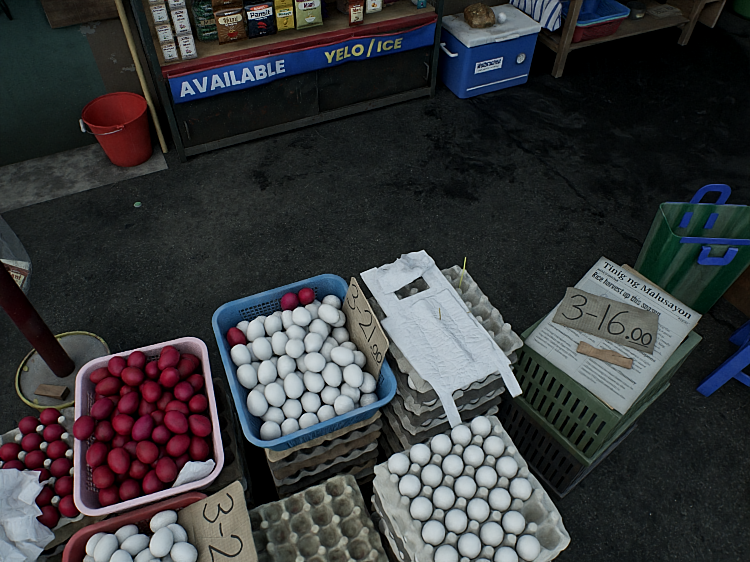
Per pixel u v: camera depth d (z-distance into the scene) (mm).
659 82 3237
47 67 2407
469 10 2885
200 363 1440
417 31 2691
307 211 2445
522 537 1013
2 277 1356
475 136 2838
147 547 1145
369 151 2737
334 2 2772
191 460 1287
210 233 2344
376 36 2602
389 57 2781
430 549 996
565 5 3295
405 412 1385
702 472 1708
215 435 1252
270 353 1329
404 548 1124
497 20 2959
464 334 1283
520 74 3116
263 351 1316
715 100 3124
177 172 2603
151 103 2526
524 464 1142
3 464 1244
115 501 1177
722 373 1804
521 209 2483
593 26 3118
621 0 3636
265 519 1214
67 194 2487
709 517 1619
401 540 1139
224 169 2624
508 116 2964
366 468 1621
